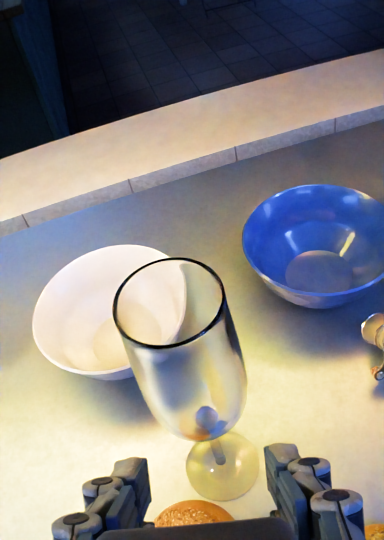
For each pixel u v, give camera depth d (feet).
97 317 1.611
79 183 2.185
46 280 1.820
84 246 1.908
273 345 1.469
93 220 2.003
